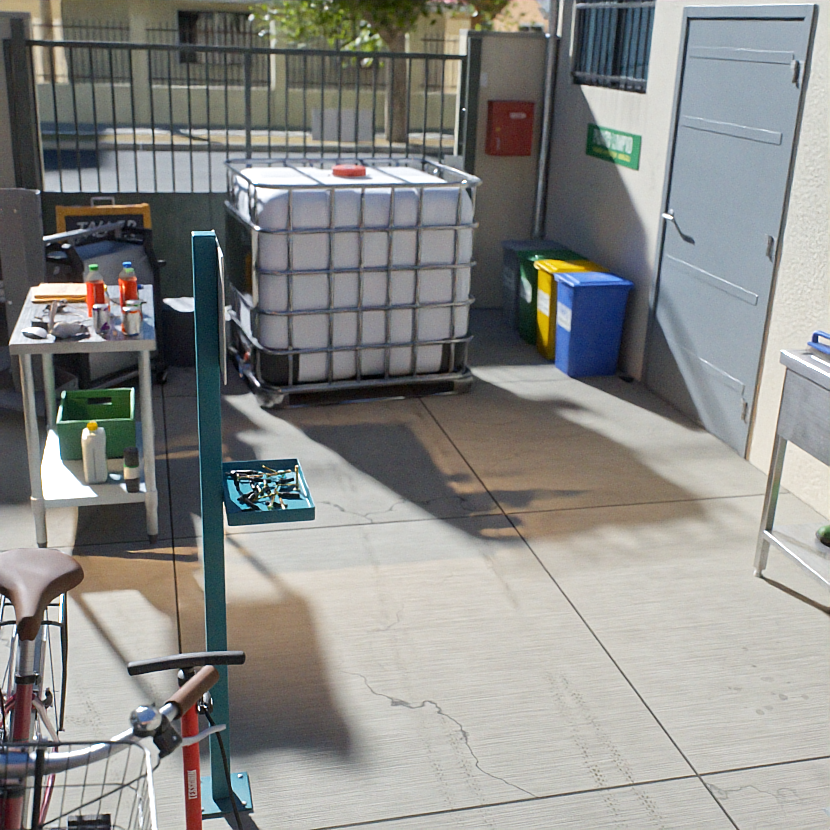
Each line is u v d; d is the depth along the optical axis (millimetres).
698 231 5574
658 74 5921
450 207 5619
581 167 7026
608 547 4274
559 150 7383
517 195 7662
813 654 3583
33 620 1935
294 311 5470
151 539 4139
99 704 3172
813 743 3127
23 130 6562
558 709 3236
